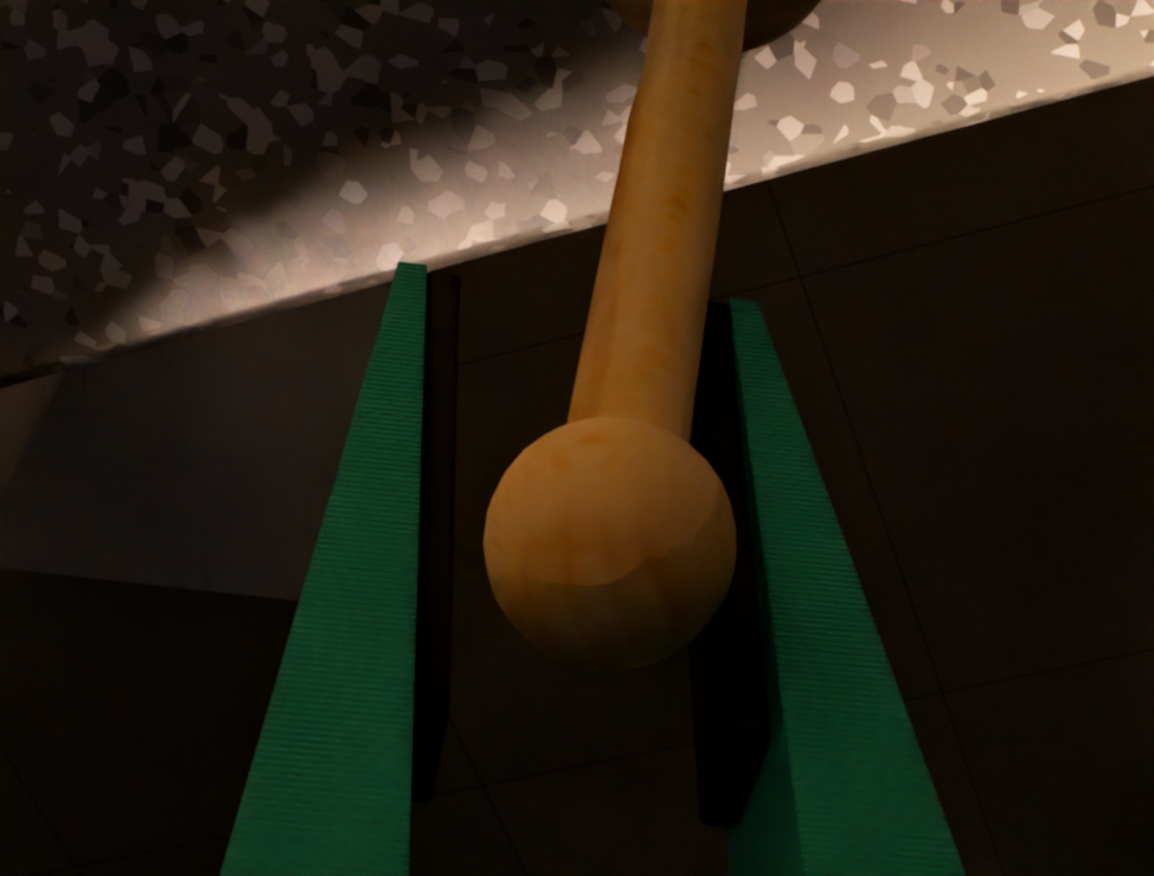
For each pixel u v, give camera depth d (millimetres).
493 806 1486
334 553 113
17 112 220
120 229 226
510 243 224
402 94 214
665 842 1486
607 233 134
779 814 108
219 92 216
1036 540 1321
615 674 1412
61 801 1528
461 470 1340
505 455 1330
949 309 1243
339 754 103
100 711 1479
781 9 177
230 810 1515
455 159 217
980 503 1311
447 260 226
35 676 1468
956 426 1284
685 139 140
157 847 1542
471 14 209
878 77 208
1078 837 1444
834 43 206
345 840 100
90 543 1386
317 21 211
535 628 107
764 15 178
